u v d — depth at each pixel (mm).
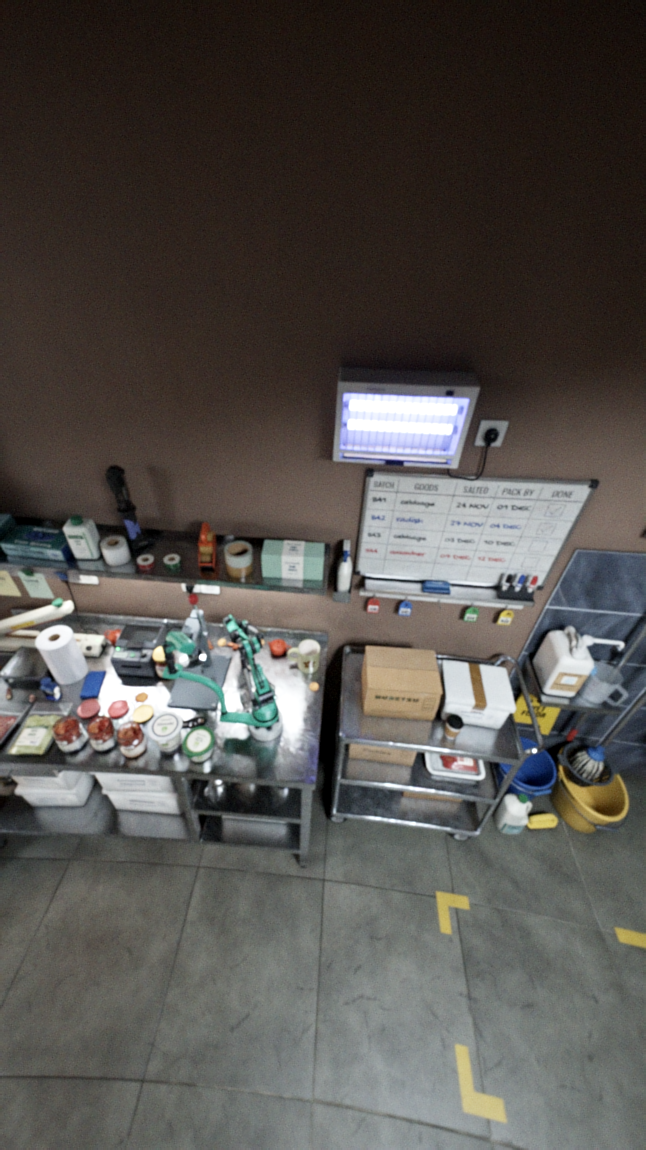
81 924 2234
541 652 2138
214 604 2242
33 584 1879
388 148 1180
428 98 1133
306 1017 2039
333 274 1332
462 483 1684
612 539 1812
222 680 2097
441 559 1917
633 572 1891
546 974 2173
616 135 1155
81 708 1988
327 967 2138
